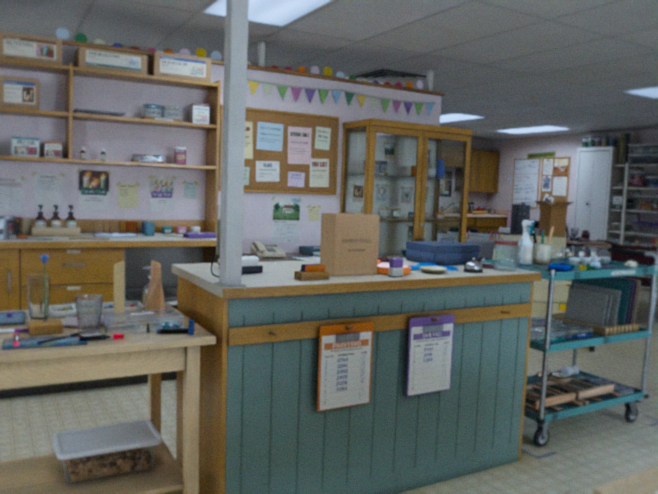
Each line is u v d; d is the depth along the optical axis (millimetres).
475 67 5123
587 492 2517
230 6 1929
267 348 2107
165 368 1963
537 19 3658
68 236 3605
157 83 4034
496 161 11256
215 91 4118
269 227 4612
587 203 9232
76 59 3715
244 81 1968
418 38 4245
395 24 3916
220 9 3731
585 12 3468
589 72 5095
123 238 3627
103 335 1865
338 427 2287
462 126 9518
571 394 3090
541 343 2968
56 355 1742
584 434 3156
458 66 5114
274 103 4531
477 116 8282
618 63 4706
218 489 2087
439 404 2526
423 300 2429
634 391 3363
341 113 4821
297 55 4939
